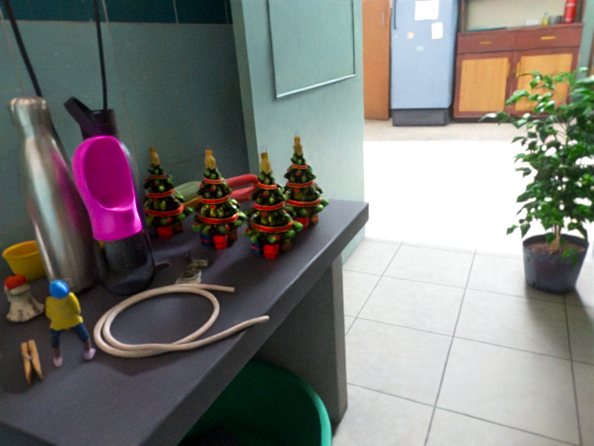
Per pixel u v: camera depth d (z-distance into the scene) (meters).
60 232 0.577
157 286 0.621
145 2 0.917
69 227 0.582
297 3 1.205
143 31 0.920
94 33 0.818
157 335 0.511
